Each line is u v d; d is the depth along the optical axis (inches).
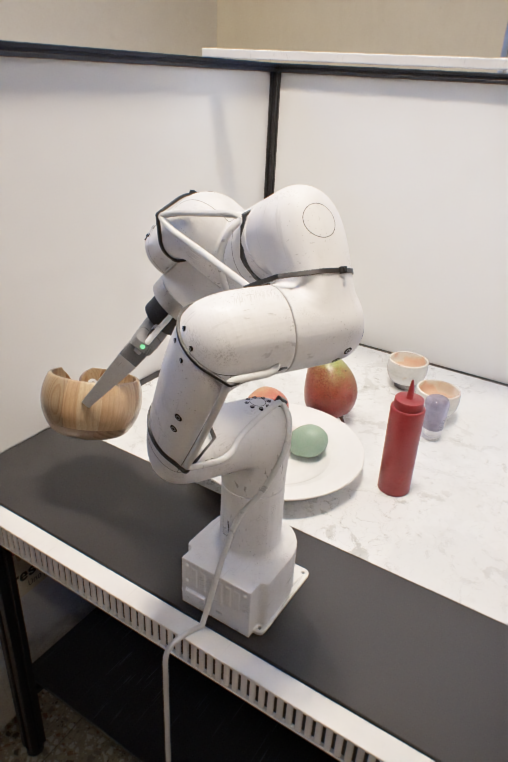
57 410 33.42
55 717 55.67
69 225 41.23
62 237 41.01
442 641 29.52
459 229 52.68
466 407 50.91
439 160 51.50
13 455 41.61
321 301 20.27
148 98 44.07
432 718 25.92
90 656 51.30
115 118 41.98
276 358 19.76
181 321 19.80
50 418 34.01
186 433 21.89
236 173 56.05
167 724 30.64
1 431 41.31
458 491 40.36
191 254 24.80
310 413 45.67
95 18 73.00
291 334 19.68
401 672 27.86
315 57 42.77
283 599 30.75
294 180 59.52
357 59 41.28
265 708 27.74
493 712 26.31
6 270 38.01
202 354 19.00
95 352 46.92
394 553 34.77
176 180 49.23
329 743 25.91
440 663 28.39
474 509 38.74
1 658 50.07
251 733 46.01
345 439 42.74
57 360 43.80
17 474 39.72
